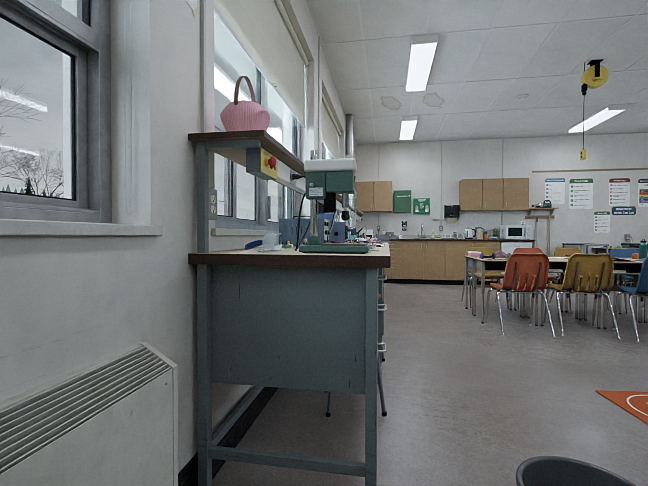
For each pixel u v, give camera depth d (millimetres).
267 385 1287
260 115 1349
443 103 5409
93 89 1041
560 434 1749
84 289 833
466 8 3145
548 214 7216
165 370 961
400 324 3907
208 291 1291
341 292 1234
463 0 3037
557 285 3753
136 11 1063
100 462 736
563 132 6903
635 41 3671
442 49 3839
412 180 7673
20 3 834
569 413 1956
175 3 1182
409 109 5671
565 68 4269
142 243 1030
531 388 2275
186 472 1246
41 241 729
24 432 622
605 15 3244
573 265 3461
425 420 1877
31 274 709
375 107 5587
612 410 1991
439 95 5102
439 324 3912
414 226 7680
